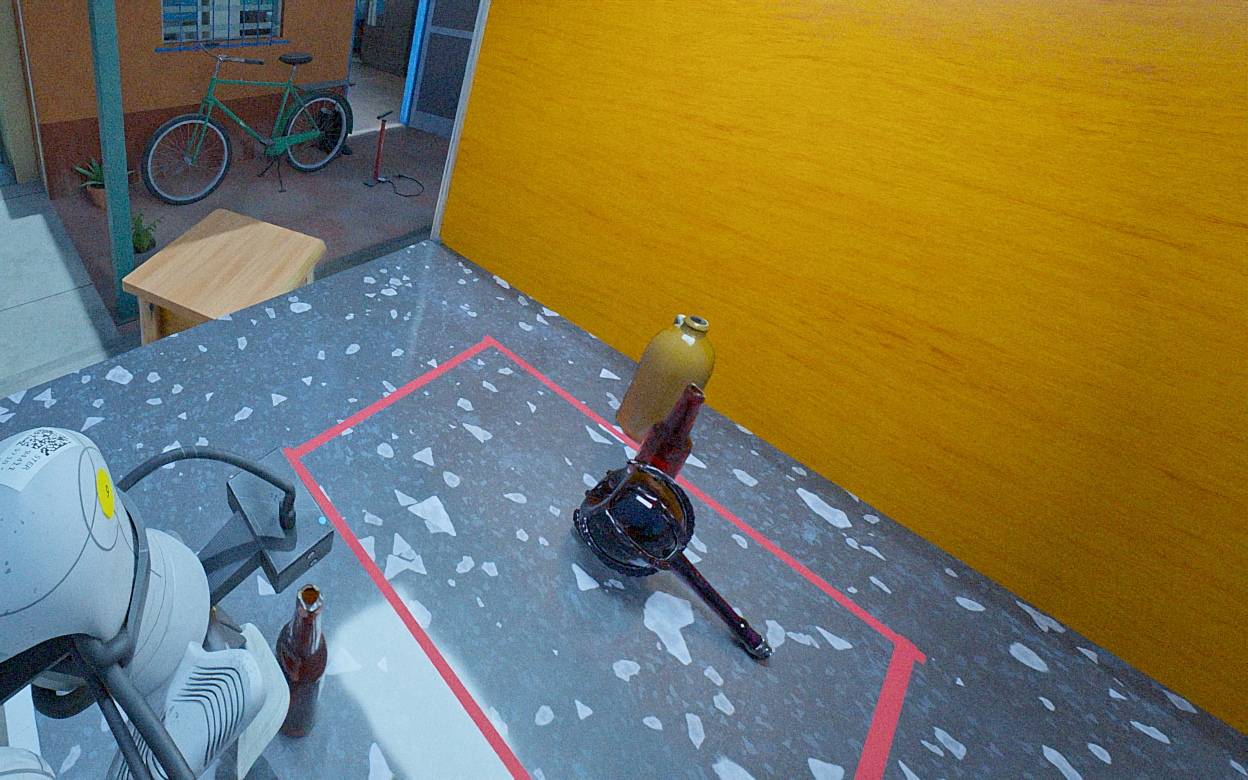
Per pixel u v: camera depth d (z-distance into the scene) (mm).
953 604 772
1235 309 610
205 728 253
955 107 753
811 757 614
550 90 1254
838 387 916
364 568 773
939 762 616
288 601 729
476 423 1021
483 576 772
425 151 4676
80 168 3313
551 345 1236
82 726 604
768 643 715
